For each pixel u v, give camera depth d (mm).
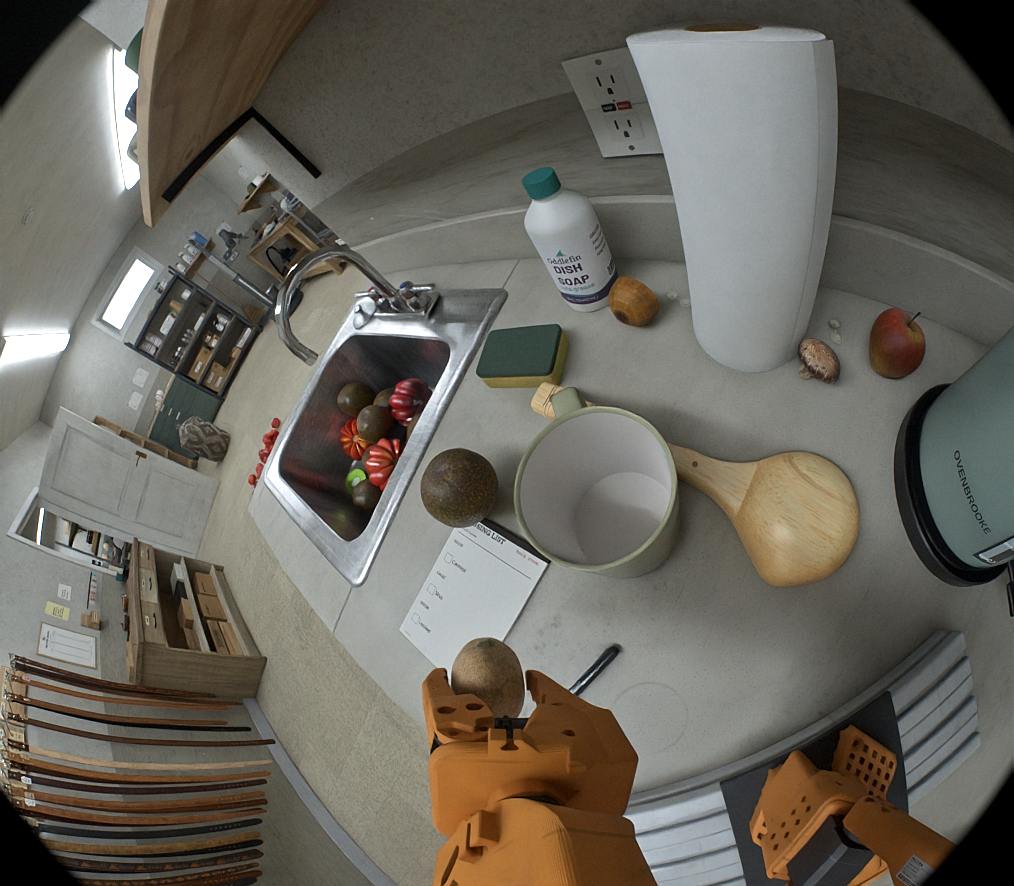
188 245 3247
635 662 245
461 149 347
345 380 718
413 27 183
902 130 73
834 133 85
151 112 99
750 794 124
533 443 225
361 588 410
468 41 195
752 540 219
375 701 1317
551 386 336
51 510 1519
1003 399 57
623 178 305
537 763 77
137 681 1020
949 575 112
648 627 252
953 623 102
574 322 405
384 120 323
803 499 193
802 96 70
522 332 393
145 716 927
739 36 62
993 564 73
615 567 179
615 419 217
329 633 1595
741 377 285
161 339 3355
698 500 271
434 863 843
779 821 71
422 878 812
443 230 502
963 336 146
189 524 2878
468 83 248
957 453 103
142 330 2933
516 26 169
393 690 334
